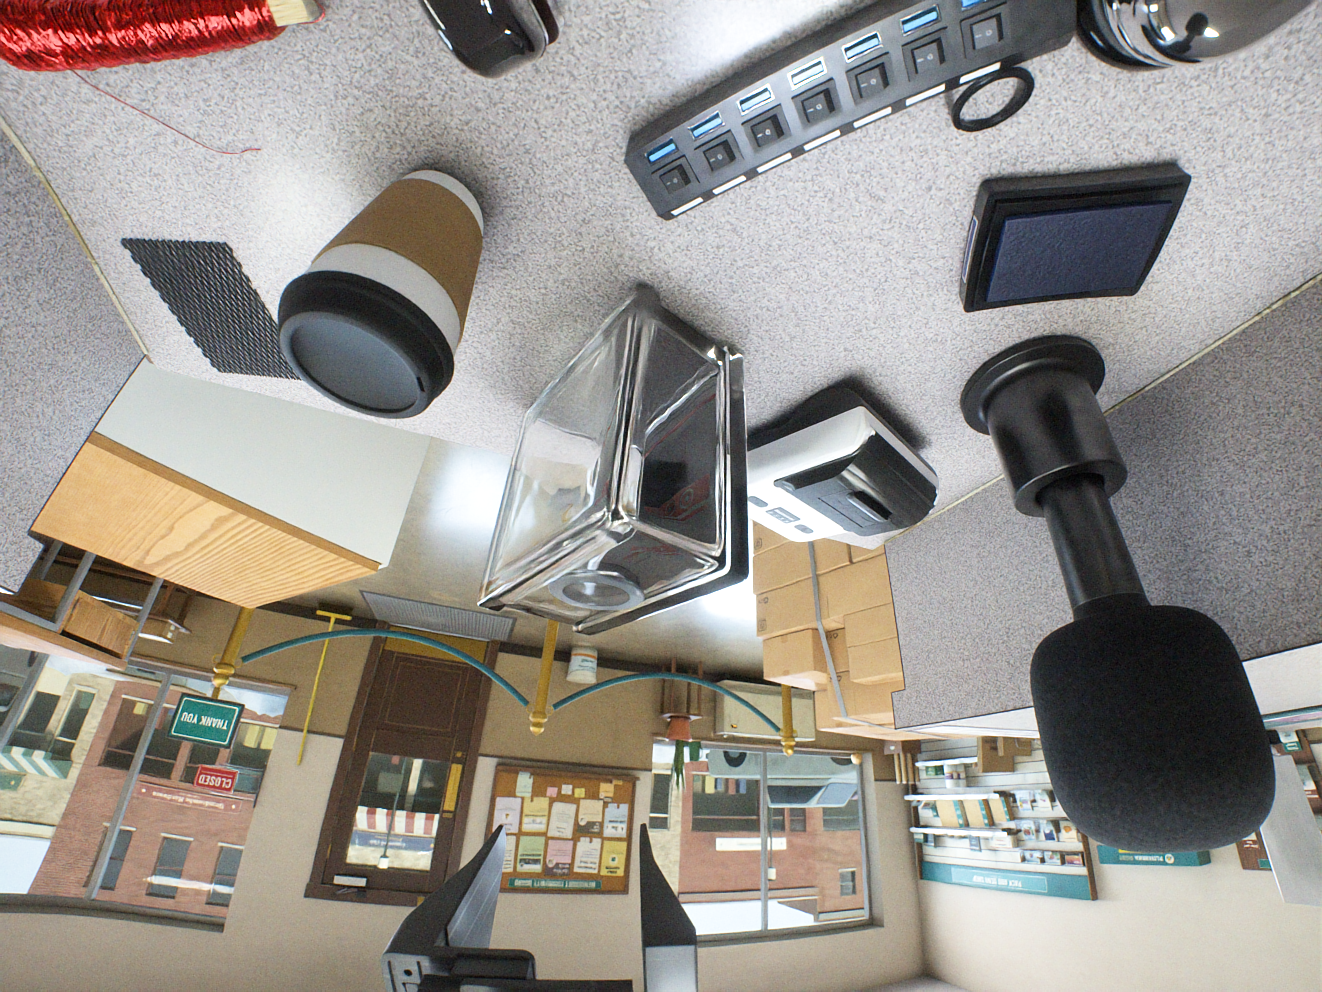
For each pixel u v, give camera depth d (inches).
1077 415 10.07
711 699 206.25
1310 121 6.10
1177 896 118.48
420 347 6.72
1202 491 10.03
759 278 10.08
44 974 97.90
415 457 46.81
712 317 11.01
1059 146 7.22
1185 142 6.72
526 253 9.79
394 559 120.23
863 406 11.58
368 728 155.43
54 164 7.56
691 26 6.38
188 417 30.72
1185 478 10.43
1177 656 7.02
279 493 35.44
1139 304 9.60
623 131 7.73
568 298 10.73
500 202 8.85
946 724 15.82
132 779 127.09
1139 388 11.71
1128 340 10.47
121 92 6.66
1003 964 158.83
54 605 51.91
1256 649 8.44
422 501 93.85
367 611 162.16
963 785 192.93
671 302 10.72
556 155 8.09
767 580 74.75
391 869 141.15
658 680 201.21
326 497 38.61
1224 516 9.50
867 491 12.39
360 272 6.22
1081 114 6.73
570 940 150.46
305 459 37.64
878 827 208.96
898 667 54.62
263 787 136.60
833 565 66.20
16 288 7.89
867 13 5.82
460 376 12.97
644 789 180.75
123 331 11.07
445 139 7.84
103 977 101.70
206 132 7.40
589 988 6.21
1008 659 13.93
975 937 172.29
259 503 34.06
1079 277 8.56
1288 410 8.56
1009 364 11.12
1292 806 19.71
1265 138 6.40
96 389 10.65
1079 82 6.34
